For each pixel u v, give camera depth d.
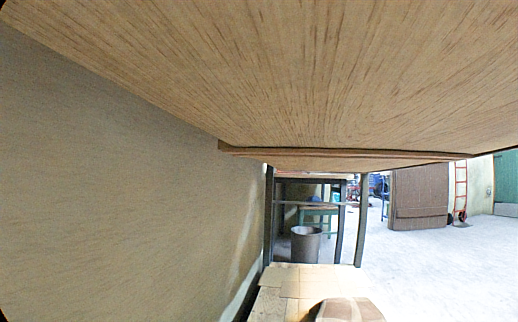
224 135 0.219
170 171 0.288
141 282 0.185
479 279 0.381
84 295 0.086
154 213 0.242
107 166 0.160
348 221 2.694
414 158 0.283
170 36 0.052
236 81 0.091
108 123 0.158
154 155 0.247
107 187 0.158
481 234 0.914
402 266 0.971
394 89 0.081
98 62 0.054
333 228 2.322
